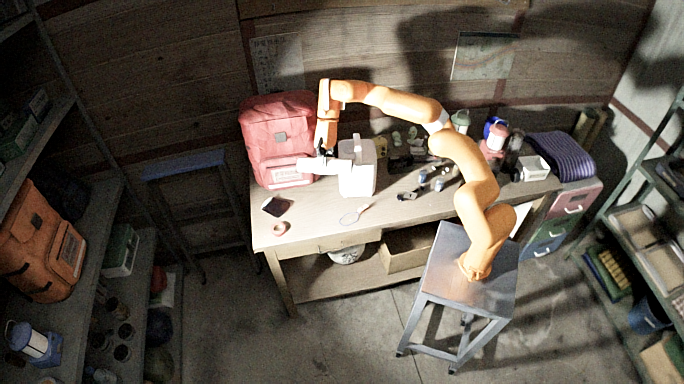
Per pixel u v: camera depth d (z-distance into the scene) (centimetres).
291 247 130.7
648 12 133.1
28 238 76.9
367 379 164.8
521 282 200.0
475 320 184.8
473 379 162.2
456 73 149.6
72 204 112.9
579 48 149.2
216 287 200.6
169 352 161.9
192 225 187.3
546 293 193.8
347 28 122.8
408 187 144.1
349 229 129.4
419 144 160.0
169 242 193.3
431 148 93.7
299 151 128.9
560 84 167.4
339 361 171.4
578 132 189.7
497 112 175.5
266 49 121.1
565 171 157.7
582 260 197.5
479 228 89.0
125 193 156.1
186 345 174.8
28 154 75.9
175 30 105.0
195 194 170.1
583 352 166.0
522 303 190.3
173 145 143.2
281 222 129.5
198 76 122.2
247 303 193.8
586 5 128.3
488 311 104.7
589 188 160.6
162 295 176.7
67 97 98.8
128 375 116.2
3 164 73.7
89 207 125.6
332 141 113.7
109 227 120.3
